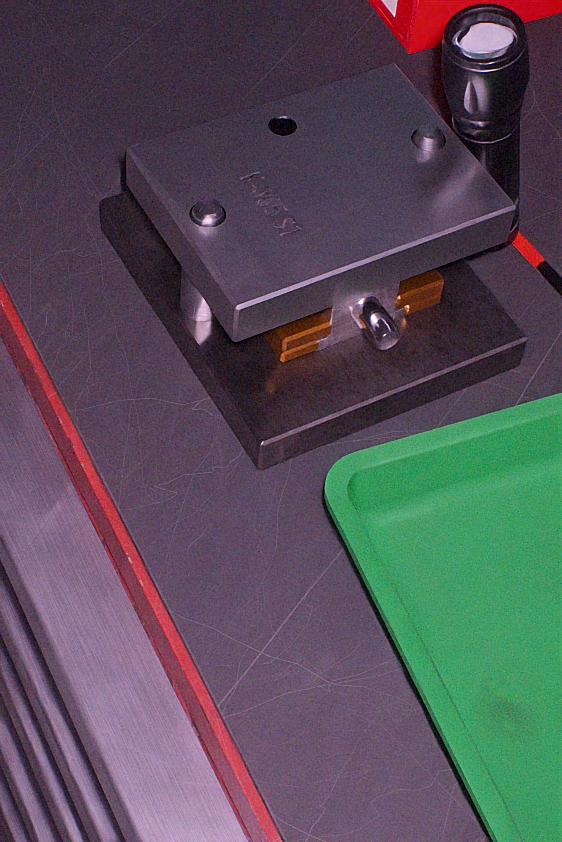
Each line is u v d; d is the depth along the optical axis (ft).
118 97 2.390
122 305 2.144
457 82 1.956
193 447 2.011
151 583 1.899
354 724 1.796
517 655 1.853
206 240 1.920
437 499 1.970
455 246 1.991
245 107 2.396
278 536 1.940
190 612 1.868
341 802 1.738
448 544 1.939
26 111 2.357
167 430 2.024
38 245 2.199
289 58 2.470
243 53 2.470
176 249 1.971
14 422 2.133
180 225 1.934
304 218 1.954
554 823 1.731
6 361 2.194
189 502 1.961
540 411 1.959
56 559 2.010
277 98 2.413
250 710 1.797
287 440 1.970
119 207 2.171
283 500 1.972
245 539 1.934
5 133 2.326
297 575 1.908
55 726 2.171
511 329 2.089
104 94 2.392
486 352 2.062
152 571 1.897
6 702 2.540
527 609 1.891
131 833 1.816
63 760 2.148
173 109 2.383
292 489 1.983
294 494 1.979
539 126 2.417
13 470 2.086
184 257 1.956
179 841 1.799
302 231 1.941
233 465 1.999
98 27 2.482
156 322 2.130
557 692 1.827
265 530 1.944
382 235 1.946
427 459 1.923
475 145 2.053
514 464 1.996
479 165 2.032
